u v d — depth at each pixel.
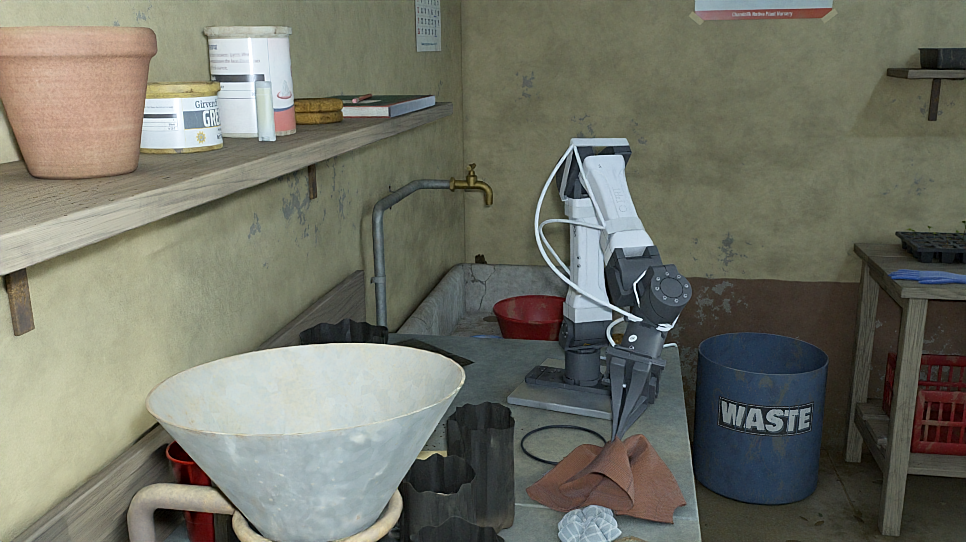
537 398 1.486
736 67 2.796
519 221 3.054
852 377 2.913
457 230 2.967
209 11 1.220
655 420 1.425
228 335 1.310
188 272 1.186
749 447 2.656
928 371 2.800
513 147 2.992
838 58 2.735
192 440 0.488
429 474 0.993
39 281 0.889
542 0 2.853
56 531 0.883
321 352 0.661
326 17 1.672
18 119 0.696
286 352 0.655
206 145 0.899
